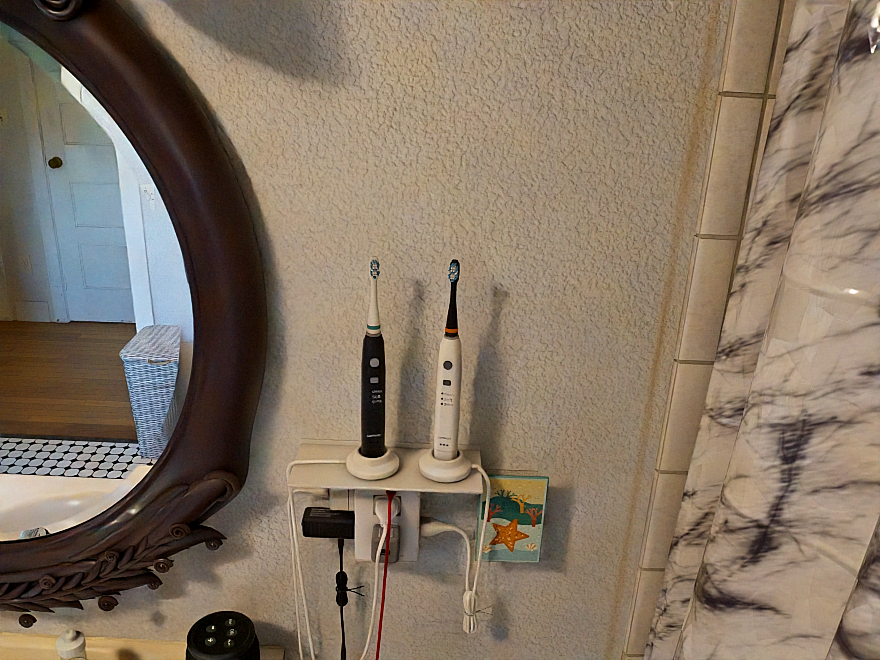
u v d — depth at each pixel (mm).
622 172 856
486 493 966
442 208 871
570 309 918
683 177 858
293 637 1111
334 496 962
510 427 978
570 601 1085
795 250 649
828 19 714
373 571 1065
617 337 931
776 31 789
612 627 1103
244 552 1053
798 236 646
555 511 1027
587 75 817
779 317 670
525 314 920
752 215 818
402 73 816
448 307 917
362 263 896
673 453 979
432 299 913
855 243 600
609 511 1027
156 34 800
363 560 993
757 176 845
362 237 884
